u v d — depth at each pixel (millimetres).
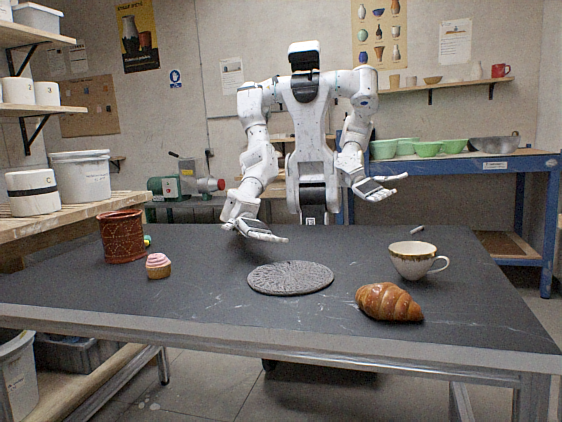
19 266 1251
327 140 3083
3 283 977
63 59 3711
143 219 1725
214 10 3149
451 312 667
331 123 3046
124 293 855
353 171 1367
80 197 1488
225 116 3294
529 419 569
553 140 2327
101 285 914
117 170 3783
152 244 1250
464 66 2679
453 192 2872
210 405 1531
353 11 2825
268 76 3124
